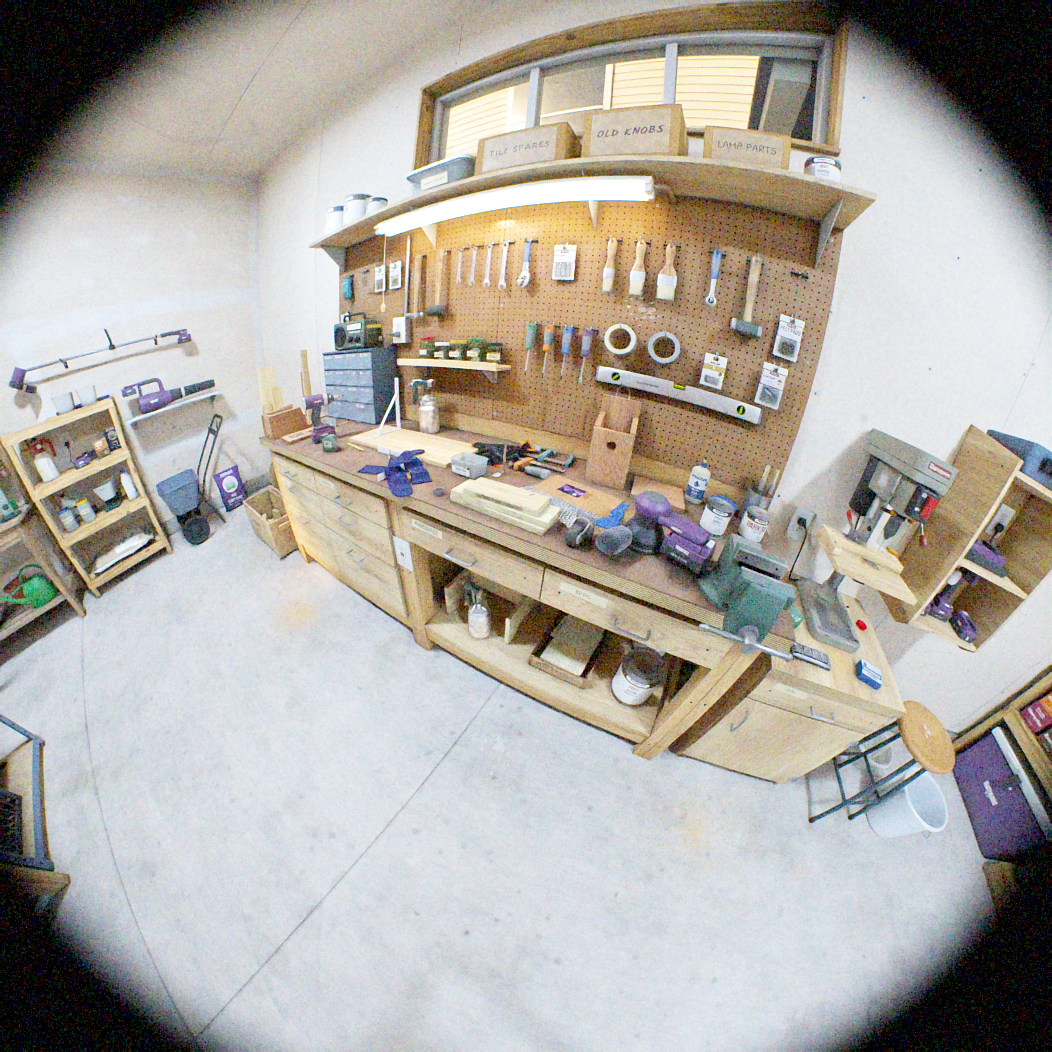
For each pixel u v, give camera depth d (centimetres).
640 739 104.9
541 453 132.0
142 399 132.8
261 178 126.3
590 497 99.8
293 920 42.5
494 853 76.3
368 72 60.1
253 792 74.4
